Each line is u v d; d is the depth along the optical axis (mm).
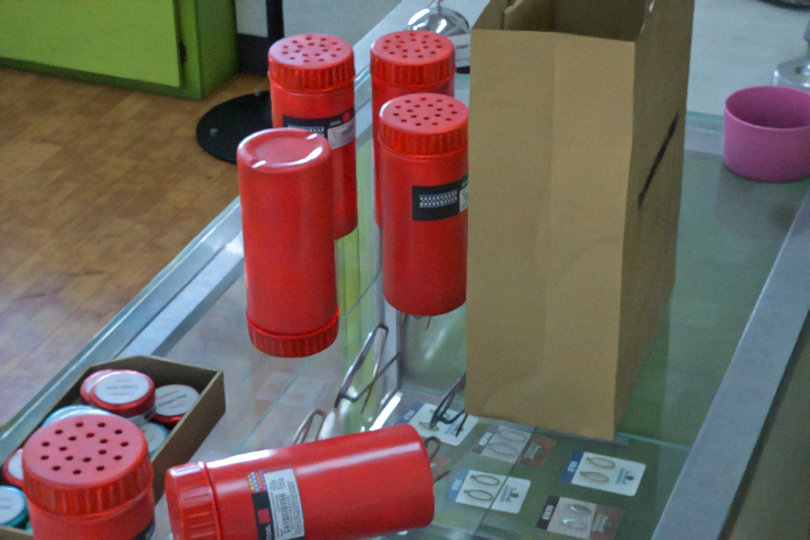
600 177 1242
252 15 4125
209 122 3936
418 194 1437
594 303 1295
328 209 1398
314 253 1403
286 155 1381
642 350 1425
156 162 3814
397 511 1214
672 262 1522
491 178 1270
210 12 4034
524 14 1307
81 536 1039
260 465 1200
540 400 1355
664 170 1391
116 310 3299
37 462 1039
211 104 4060
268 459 1206
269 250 1395
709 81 1971
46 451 1048
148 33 4015
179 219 3596
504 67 1225
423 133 1409
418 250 1465
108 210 3632
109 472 1030
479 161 1264
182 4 3964
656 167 1351
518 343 1339
